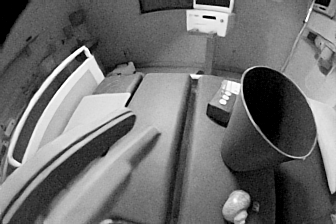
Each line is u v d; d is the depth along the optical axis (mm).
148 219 342
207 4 681
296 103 254
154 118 537
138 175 415
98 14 879
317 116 470
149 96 607
